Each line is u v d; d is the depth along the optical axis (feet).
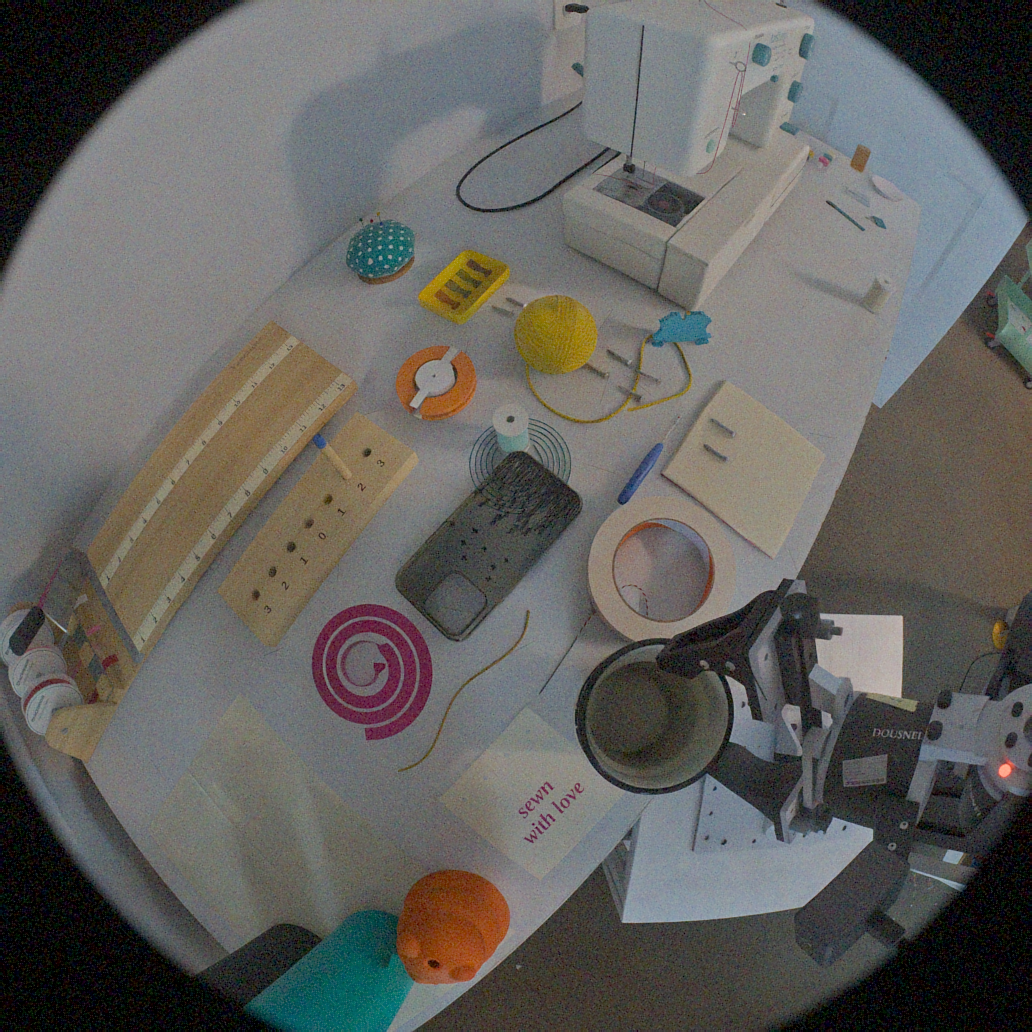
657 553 1.322
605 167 1.537
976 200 1.940
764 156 1.602
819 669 0.606
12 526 1.081
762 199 1.482
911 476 3.978
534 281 1.660
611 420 1.461
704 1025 2.345
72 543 1.399
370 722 1.192
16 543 1.120
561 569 1.318
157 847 1.020
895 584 3.638
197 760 1.139
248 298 1.636
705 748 0.844
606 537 1.276
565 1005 2.553
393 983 0.695
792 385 1.492
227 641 1.268
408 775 1.144
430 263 1.716
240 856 1.039
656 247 1.430
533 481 1.365
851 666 2.016
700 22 0.800
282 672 1.239
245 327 1.670
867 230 1.808
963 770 0.445
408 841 1.080
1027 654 0.478
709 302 1.614
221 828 1.067
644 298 1.622
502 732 1.177
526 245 1.729
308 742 1.172
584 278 1.660
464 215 1.811
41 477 1.150
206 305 1.483
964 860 2.278
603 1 1.775
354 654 1.255
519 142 2.016
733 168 1.553
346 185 1.661
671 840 1.807
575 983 2.643
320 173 1.518
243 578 1.269
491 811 1.106
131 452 1.514
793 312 1.602
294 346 1.531
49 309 0.905
